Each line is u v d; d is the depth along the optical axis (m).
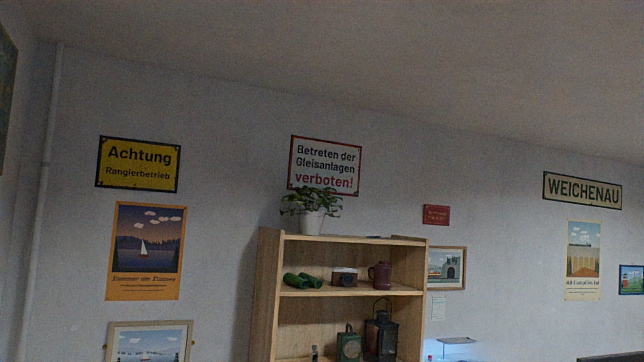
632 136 2.539
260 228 2.051
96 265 1.775
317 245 2.207
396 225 2.435
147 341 1.843
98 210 1.786
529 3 1.155
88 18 1.464
